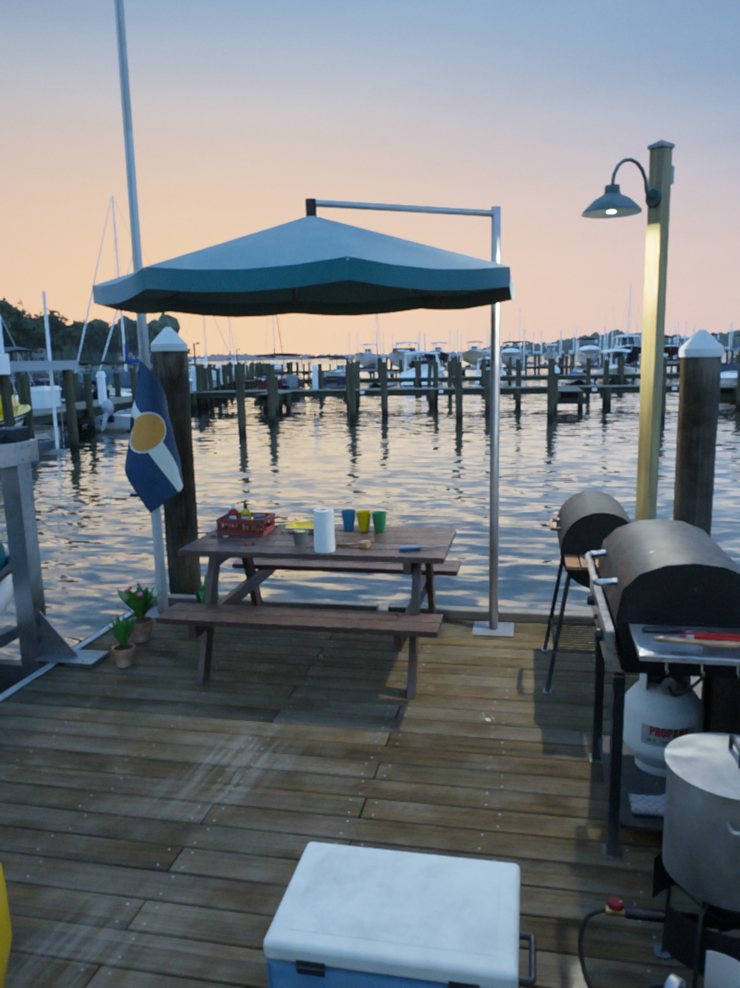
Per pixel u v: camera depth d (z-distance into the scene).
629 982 2.167
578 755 3.403
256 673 4.377
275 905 2.508
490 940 1.799
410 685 4.016
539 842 2.803
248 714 3.872
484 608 5.192
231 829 2.923
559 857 2.716
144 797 3.151
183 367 5.548
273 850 2.792
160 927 2.421
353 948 1.786
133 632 4.881
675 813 1.927
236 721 3.799
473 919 1.868
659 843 2.780
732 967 1.670
